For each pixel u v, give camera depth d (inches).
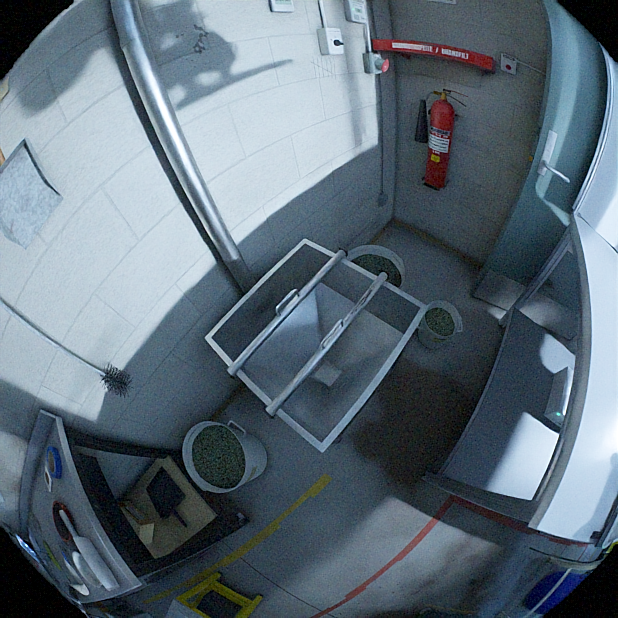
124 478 28.73
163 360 29.71
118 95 8.74
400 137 47.34
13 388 7.61
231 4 7.83
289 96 22.78
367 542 28.42
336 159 37.37
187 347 32.86
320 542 29.70
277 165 29.10
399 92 36.59
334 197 43.19
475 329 48.82
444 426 39.33
